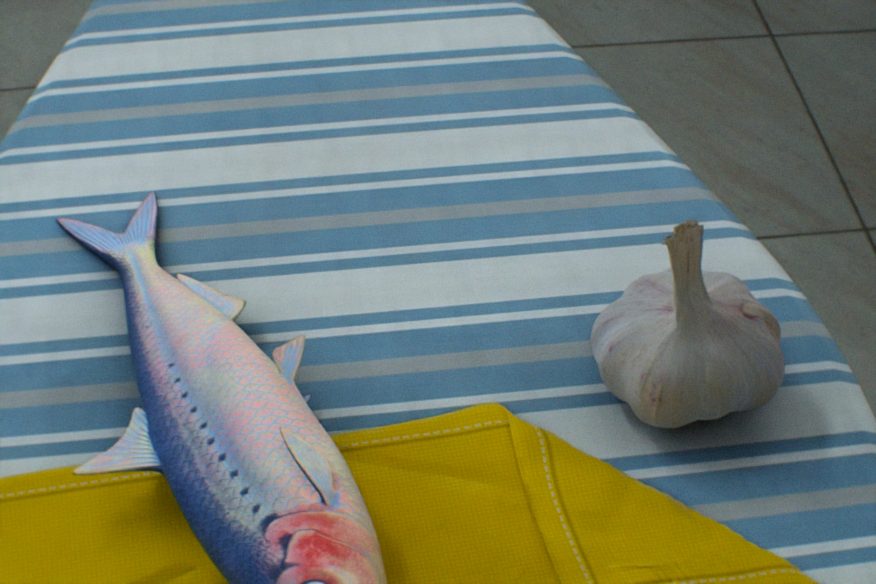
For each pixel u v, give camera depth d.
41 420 0.510
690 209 0.588
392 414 0.515
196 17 0.670
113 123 0.619
